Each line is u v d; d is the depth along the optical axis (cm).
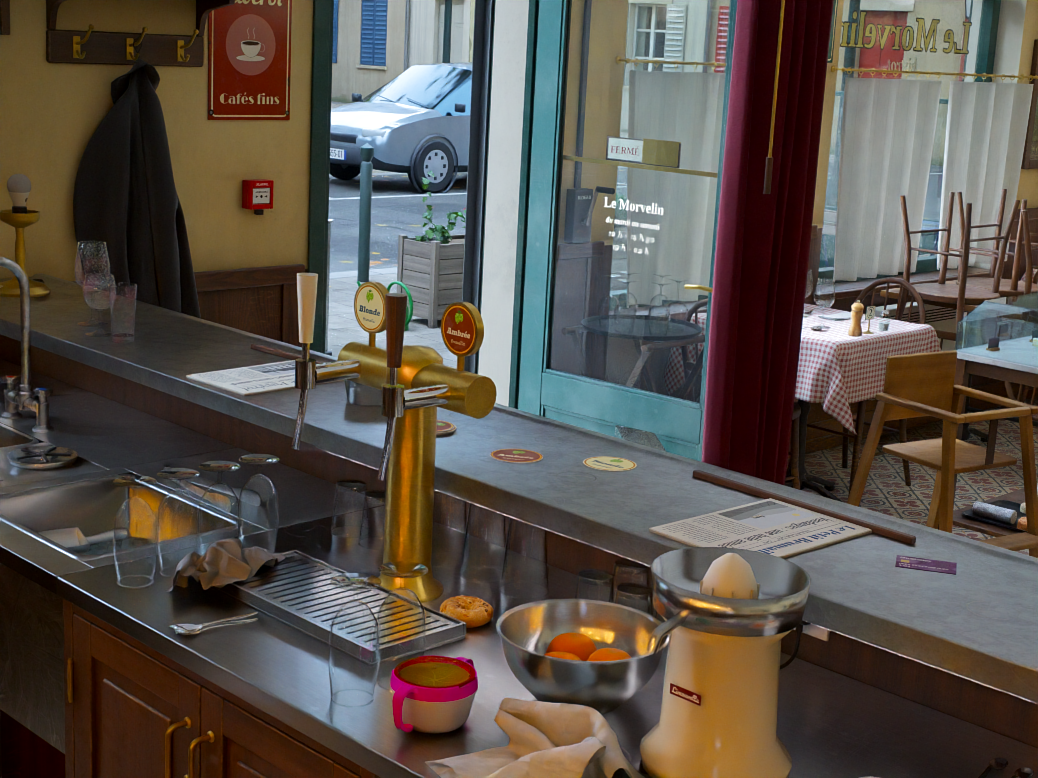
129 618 247.0
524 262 584.4
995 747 216.2
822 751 212.1
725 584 195.1
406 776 201.1
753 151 486.3
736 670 193.2
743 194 484.1
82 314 385.0
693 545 230.8
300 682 225.5
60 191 442.9
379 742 207.8
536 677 214.2
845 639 237.8
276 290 502.0
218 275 482.5
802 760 209.1
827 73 687.6
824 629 239.8
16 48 425.8
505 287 598.2
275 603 248.4
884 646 205.5
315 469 328.8
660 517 244.8
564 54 553.5
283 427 295.6
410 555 259.3
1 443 357.0
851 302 735.4
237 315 493.2
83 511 316.7
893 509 648.6
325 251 512.6
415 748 206.6
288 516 301.2
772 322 497.1
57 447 335.8
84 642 262.6
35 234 440.1
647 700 225.6
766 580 205.5
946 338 706.1
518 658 215.7
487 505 257.4
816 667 241.0
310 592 255.2
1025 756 213.9
